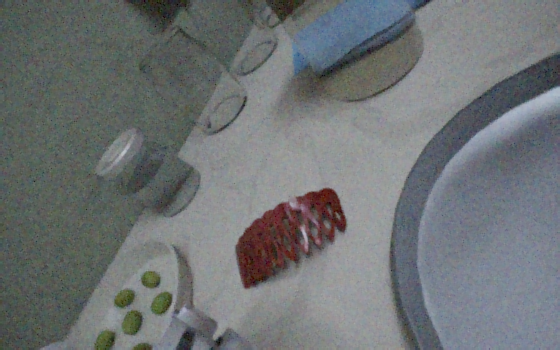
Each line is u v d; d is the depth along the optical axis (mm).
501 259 150
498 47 226
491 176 175
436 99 234
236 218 303
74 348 312
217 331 238
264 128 369
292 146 314
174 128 500
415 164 188
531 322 131
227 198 333
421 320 148
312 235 213
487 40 236
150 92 472
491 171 177
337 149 270
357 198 228
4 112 348
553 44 201
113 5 436
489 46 232
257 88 447
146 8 470
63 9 392
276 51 482
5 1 351
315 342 186
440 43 266
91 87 413
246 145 373
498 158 178
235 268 265
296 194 270
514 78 181
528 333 130
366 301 182
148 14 472
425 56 269
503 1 249
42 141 373
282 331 204
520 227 153
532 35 214
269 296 226
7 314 346
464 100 219
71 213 393
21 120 359
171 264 322
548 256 140
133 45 455
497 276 148
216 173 379
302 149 301
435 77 248
